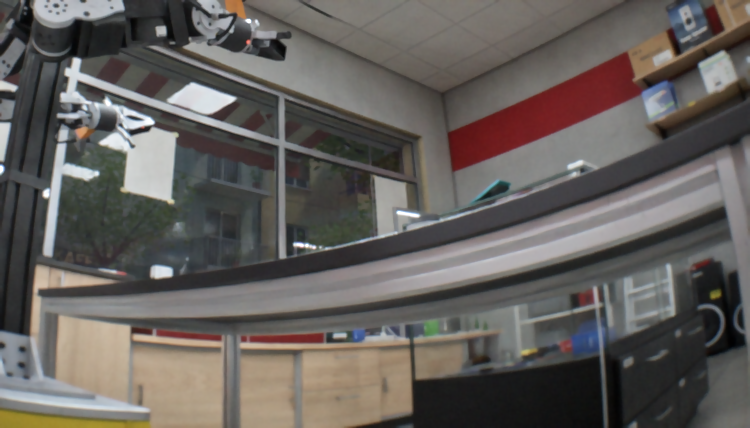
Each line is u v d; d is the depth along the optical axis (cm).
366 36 502.1
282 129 433.9
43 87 84.6
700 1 387.8
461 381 122.9
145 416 55.6
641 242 81.6
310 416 249.3
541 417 101.2
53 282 207.2
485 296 113.0
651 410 97.9
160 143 359.8
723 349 247.1
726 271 297.6
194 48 404.0
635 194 43.6
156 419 202.6
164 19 80.8
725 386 157.1
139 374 210.9
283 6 463.4
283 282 73.5
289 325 154.7
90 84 342.4
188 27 83.0
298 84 458.3
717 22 381.8
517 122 510.9
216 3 85.1
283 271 73.0
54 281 207.7
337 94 484.3
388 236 62.7
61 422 48.5
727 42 359.3
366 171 477.8
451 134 566.9
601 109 445.9
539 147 481.3
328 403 260.6
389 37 504.2
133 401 201.4
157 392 211.0
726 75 338.5
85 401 56.2
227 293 81.2
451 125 571.6
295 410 251.0
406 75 563.5
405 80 562.2
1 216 71.6
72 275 214.7
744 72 347.9
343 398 263.5
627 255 92.3
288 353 268.5
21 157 77.4
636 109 418.5
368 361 293.0
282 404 248.5
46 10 69.8
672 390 112.0
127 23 76.9
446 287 57.9
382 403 284.8
